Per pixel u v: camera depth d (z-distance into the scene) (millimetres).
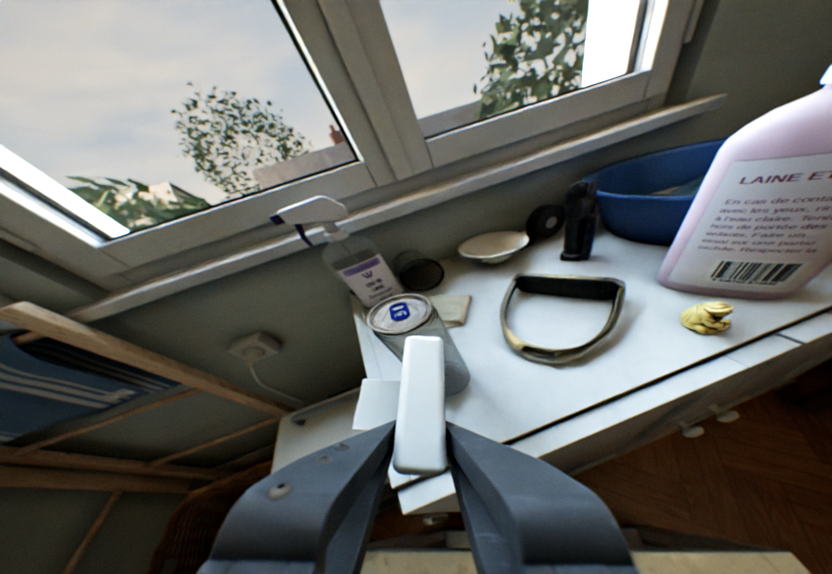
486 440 85
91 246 368
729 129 558
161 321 466
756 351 226
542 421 220
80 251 368
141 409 521
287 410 672
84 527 585
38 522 536
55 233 346
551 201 546
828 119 159
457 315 360
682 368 229
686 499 580
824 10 442
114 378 489
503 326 312
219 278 444
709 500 570
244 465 940
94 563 568
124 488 652
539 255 459
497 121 416
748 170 194
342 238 355
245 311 505
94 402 446
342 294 548
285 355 623
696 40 426
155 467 701
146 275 436
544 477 57
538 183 506
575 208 333
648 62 431
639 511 584
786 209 197
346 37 297
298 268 476
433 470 85
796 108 168
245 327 531
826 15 449
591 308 316
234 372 610
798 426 633
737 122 552
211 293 459
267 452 924
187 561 629
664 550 244
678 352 239
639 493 609
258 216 406
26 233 337
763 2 404
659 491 603
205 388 522
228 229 406
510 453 72
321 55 307
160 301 441
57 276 381
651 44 415
